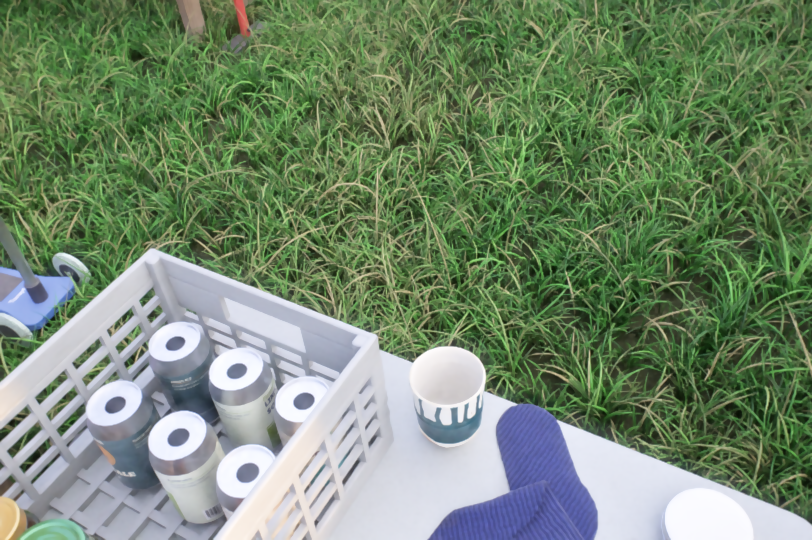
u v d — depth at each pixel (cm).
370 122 255.3
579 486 81.6
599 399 171.3
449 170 237.1
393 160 241.9
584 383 175.0
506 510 79.2
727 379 175.1
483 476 84.0
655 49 258.8
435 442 84.4
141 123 268.6
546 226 212.6
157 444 75.0
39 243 228.5
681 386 175.1
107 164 253.4
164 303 91.1
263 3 326.3
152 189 242.3
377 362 77.6
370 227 217.3
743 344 172.2
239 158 257.0
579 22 296.9
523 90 256.1
